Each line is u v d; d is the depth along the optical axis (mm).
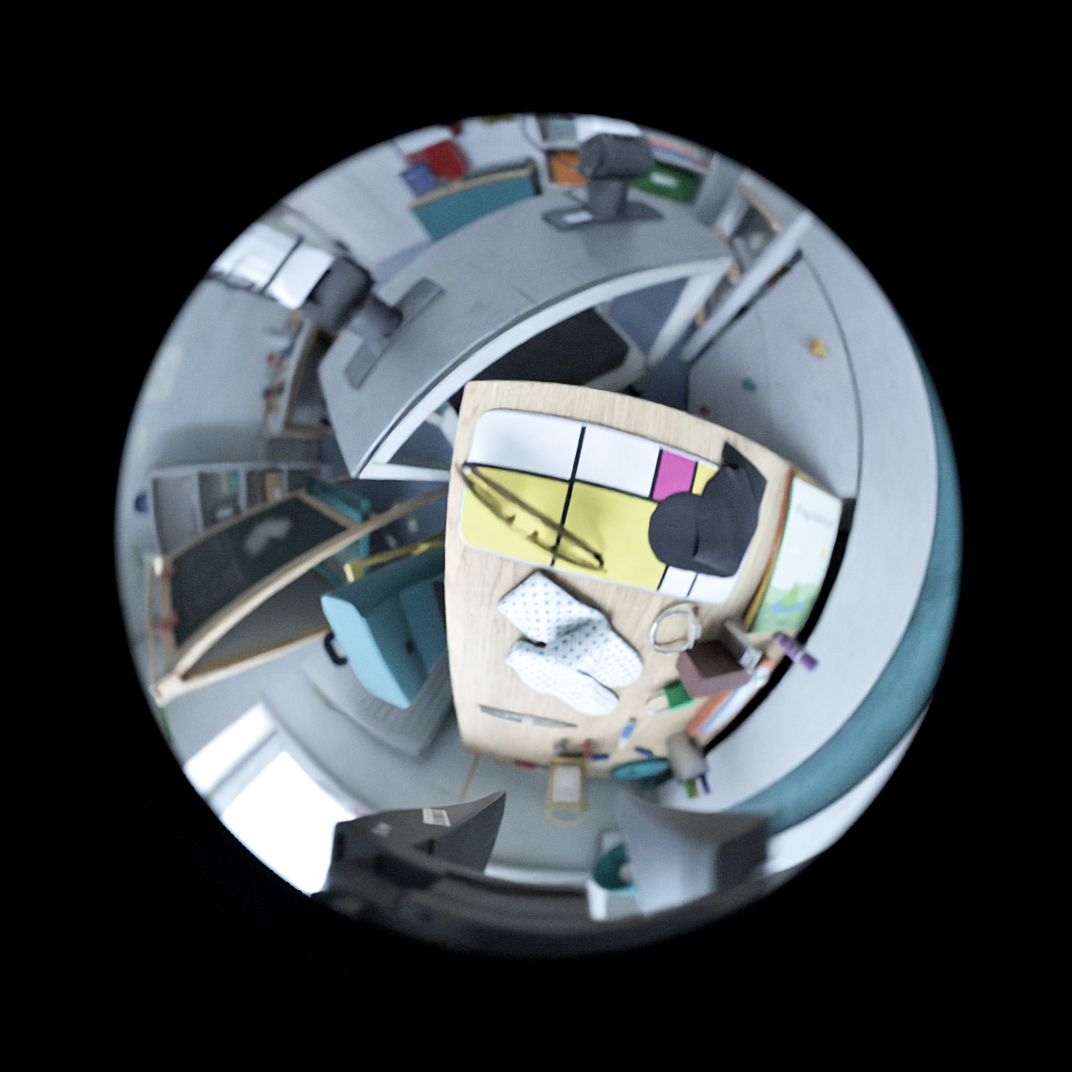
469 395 183
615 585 206
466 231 108
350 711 343
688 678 177
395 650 288
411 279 143
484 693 281
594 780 365
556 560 206
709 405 476
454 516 216
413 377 185
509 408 182
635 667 221
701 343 459
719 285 299
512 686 265
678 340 580
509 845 170
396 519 988
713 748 392
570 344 422
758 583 177
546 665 219
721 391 405
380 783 233
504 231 108
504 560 218
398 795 224
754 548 170
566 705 261
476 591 233
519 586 214
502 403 181
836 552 389
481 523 209
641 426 167
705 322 371
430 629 411
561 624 215
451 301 153
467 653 261
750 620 177
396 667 281
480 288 145
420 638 372
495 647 250
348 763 238
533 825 231
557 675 230
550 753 313
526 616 218
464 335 166
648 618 209
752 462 151
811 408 140
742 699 188
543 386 172
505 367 462
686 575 188
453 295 150
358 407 203
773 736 118
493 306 152
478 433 188
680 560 184
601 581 204
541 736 296
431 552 540
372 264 533
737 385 332
